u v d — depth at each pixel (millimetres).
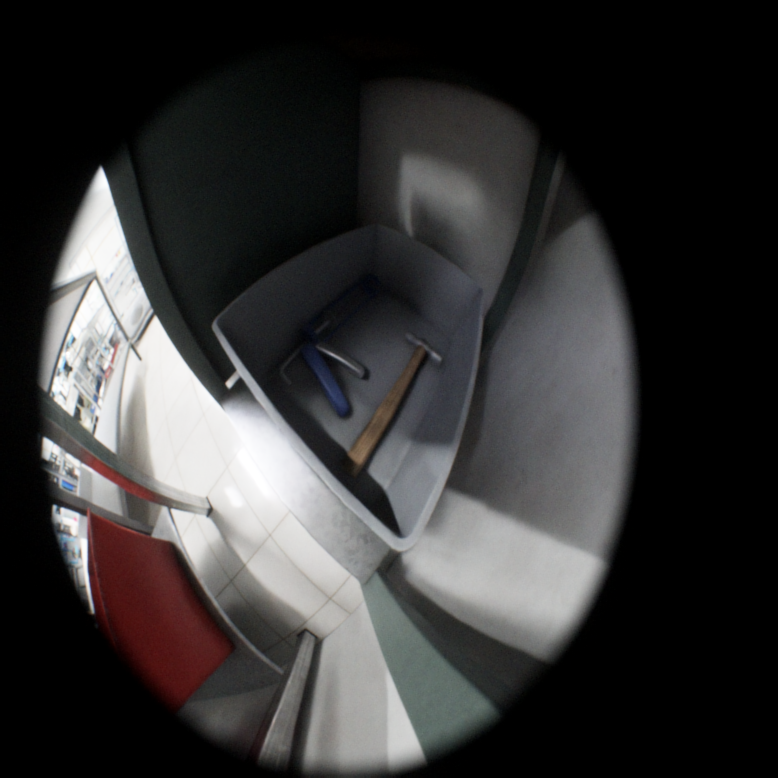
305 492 275
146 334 793
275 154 138
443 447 148
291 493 274
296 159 175
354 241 343
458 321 369
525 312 194
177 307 165
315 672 117
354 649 149
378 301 460
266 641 211
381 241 391
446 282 335
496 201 118
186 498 276
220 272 233
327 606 290
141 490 128
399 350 389
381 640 78
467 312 334
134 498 284
